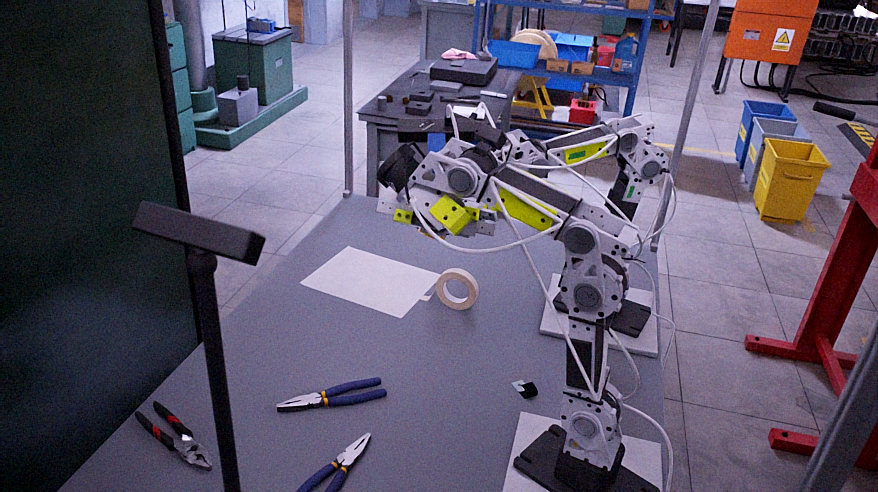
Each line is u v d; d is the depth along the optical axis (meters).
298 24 7.419
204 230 0.579
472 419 1.221
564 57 5.760
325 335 1.416
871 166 2.430
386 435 1.174
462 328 1.467
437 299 1.562
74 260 1.317
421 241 1.807
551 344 1.435
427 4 5.668
